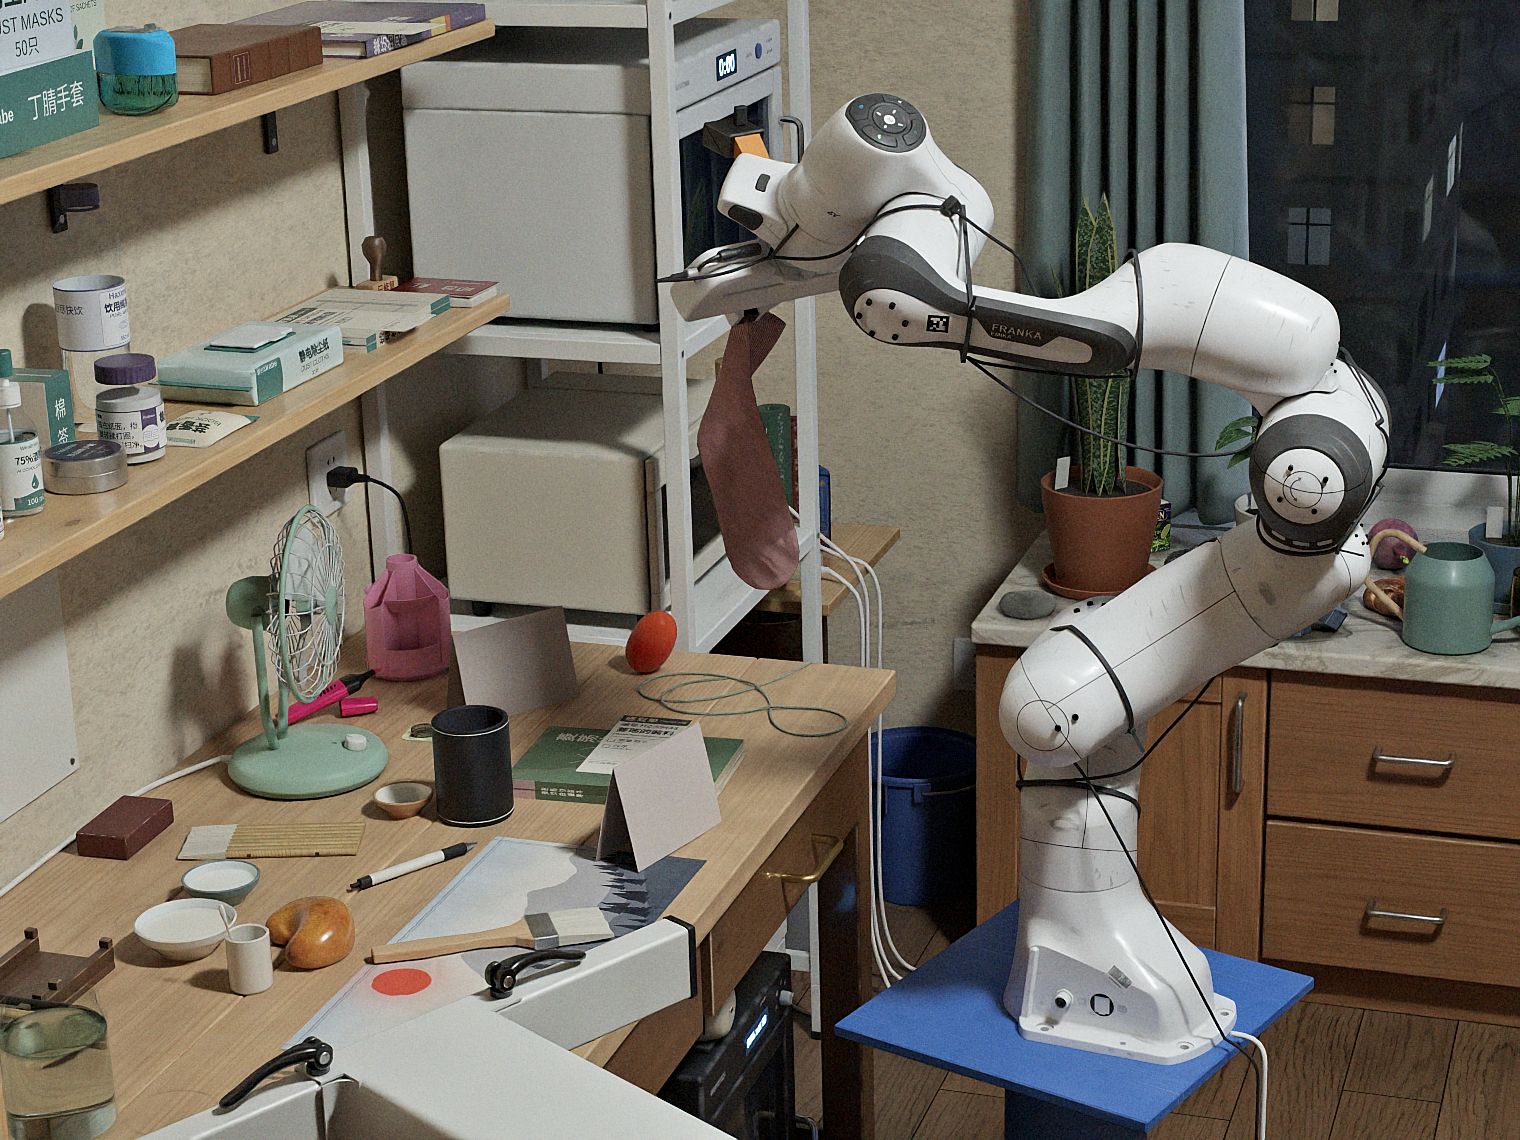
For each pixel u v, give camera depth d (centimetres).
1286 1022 388.3
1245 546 247.9
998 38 408.5
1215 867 386.9
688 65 309.9
